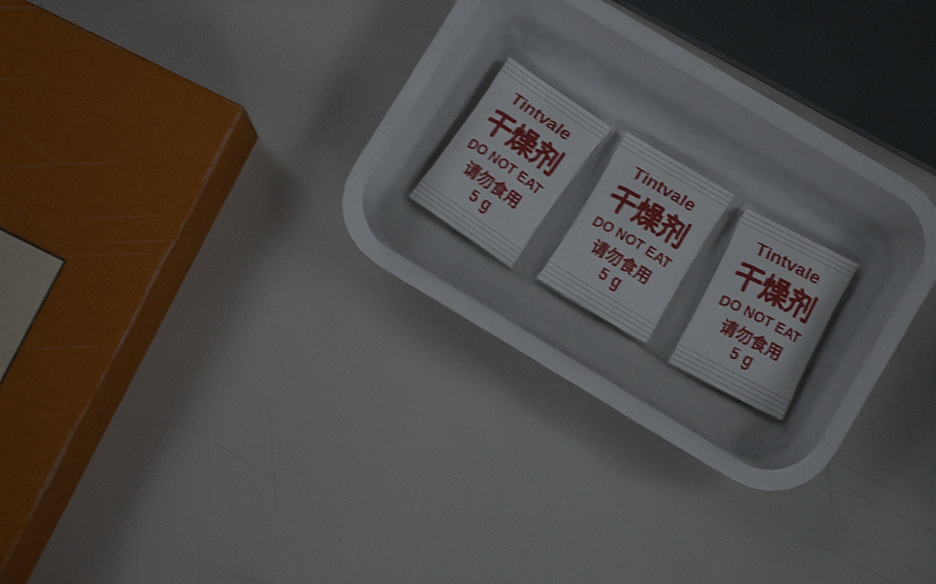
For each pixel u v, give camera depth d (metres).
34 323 0.665
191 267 0.713
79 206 0.671
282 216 0.716
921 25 1.549
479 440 0.704
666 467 0.703
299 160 0.719
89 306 0.666
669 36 0.726
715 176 0.714
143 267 0.668
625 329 0.700
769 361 0.695
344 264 0.713
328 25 0.726
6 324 0.665
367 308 0.711
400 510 0.701
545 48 0.720
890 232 0.699
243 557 0.699
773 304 0.696
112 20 0.726
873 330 0.680
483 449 0.704
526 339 0.669
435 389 0.707
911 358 0.708
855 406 0.666
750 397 0.697
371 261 0.714
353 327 0.710
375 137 0.679
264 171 0.718
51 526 0.693
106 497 0.702
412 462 0.703
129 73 0.677
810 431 0.680
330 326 0.710
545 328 0.705
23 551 0.669
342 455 0.704
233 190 0.717
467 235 0.705
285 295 0.712
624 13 0.727
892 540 0.699
